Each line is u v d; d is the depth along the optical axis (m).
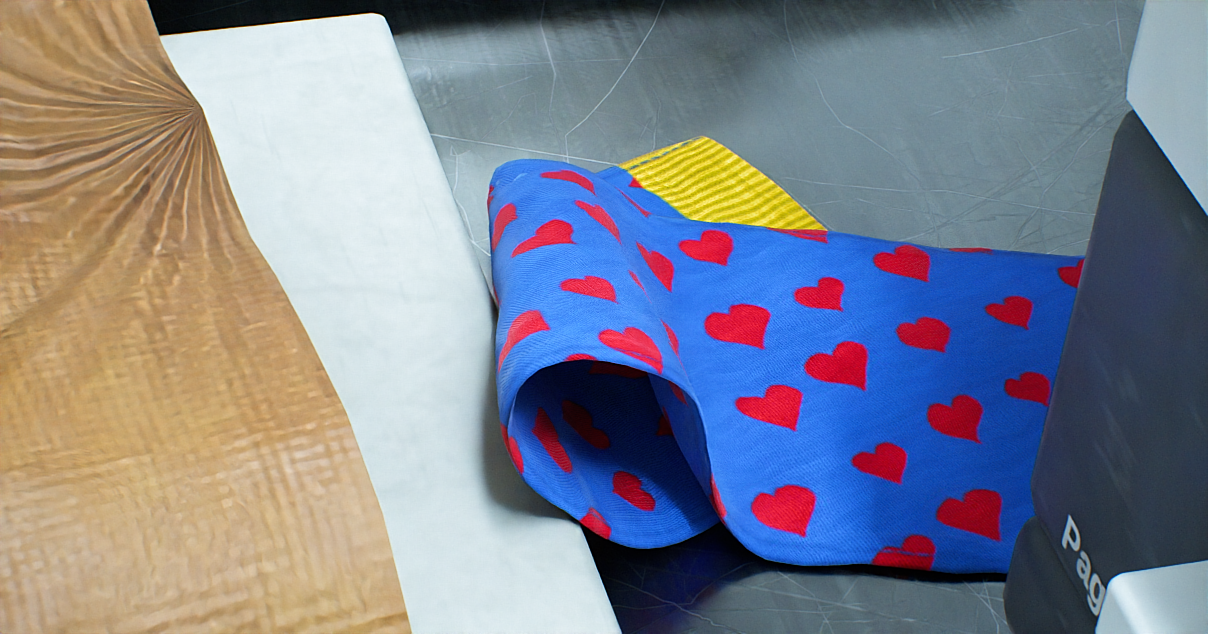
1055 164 0.485
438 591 0.365
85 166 0.318
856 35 0.516
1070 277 0.454
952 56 0.512
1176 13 0.299
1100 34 0.522
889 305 0.440
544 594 0.366
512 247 0.410
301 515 0.269
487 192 0.466
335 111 0.457
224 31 0.475
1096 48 0.518
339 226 0.431
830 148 0.484
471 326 0.412
